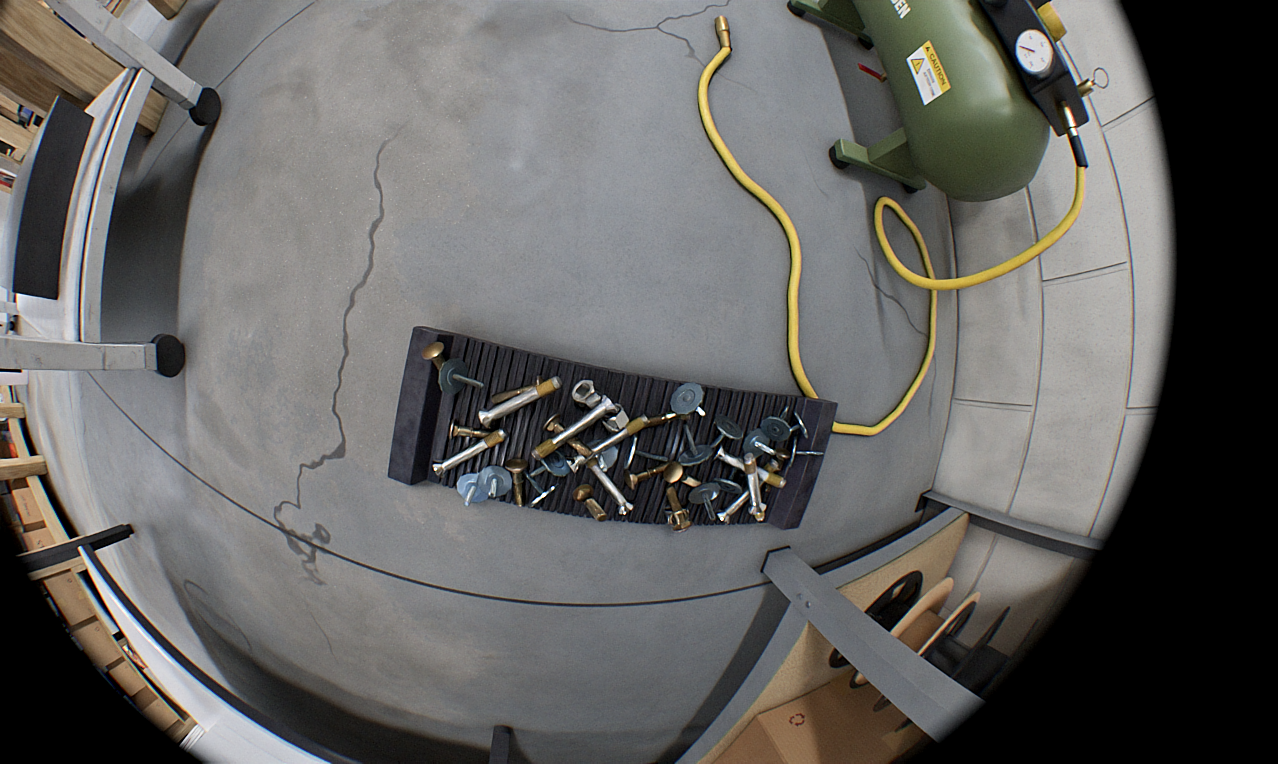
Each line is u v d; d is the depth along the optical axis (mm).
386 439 348
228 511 307
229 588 265
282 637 253
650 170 407
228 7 484
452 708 246
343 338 367
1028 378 181
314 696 208
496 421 333
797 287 373
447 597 309
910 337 375
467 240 389
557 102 420
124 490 267
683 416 321
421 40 439
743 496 298
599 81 427
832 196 409
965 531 185
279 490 325
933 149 237
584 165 406
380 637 282
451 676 271
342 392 356
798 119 429
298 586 291
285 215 391
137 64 204
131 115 220
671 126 418
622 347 372
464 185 400
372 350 366
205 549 279
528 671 280
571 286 382
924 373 352
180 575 243
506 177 402
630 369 368
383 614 295
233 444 332
